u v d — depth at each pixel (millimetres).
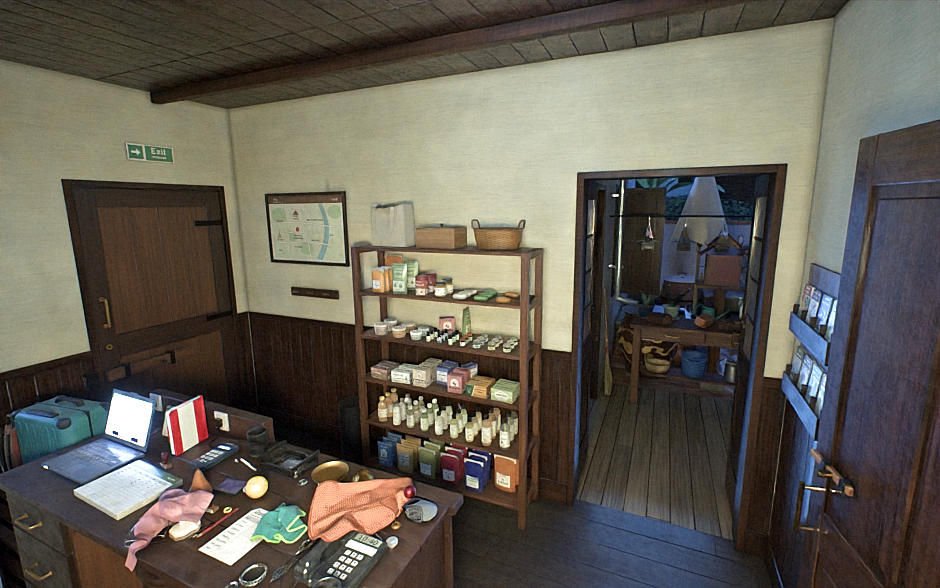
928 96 1134
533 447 2652
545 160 2481
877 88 1424
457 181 2729
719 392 4416
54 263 2533
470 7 1740
